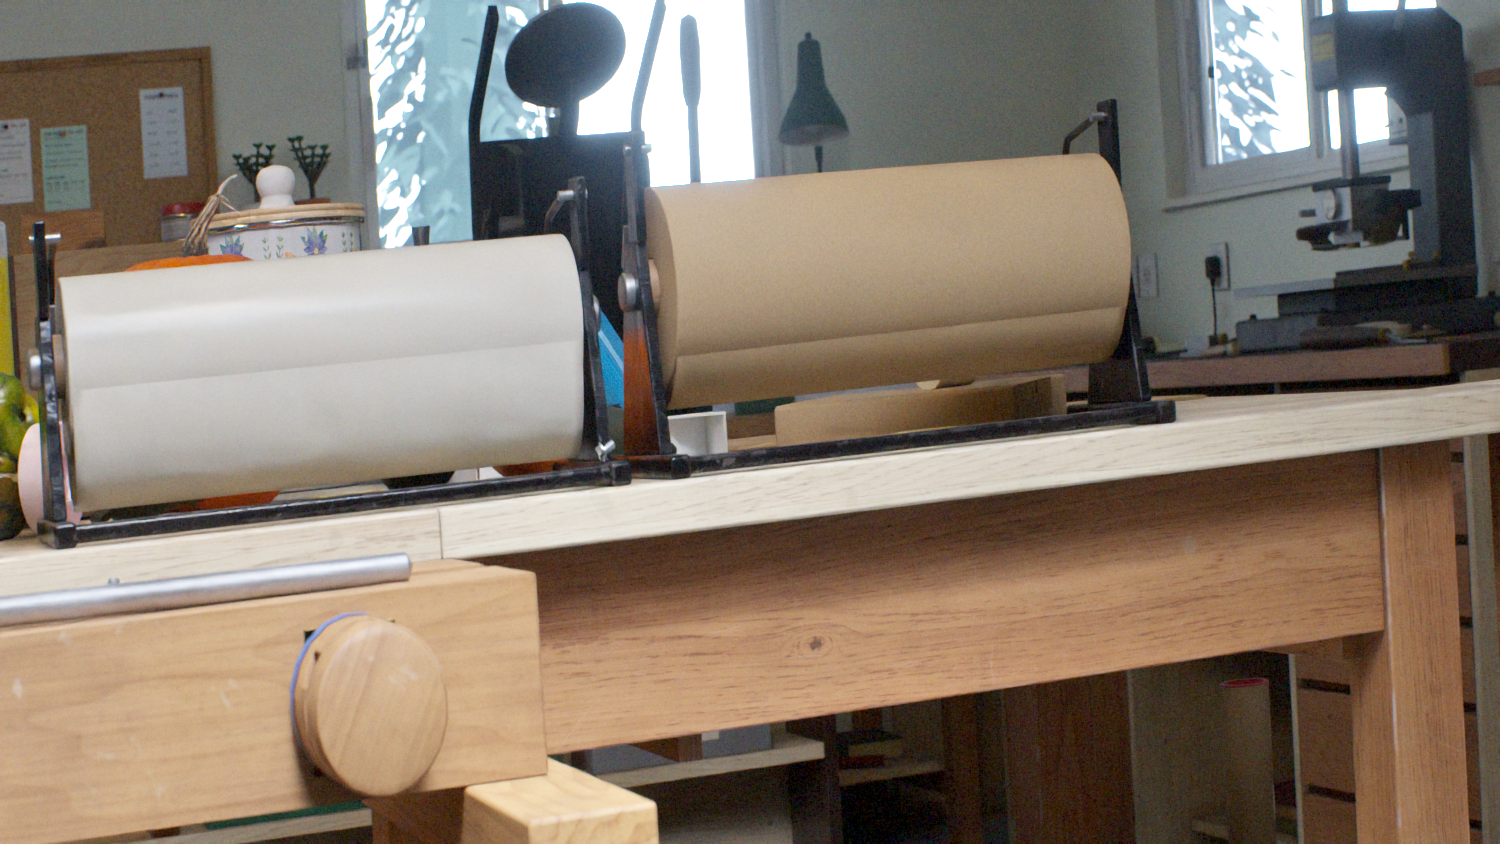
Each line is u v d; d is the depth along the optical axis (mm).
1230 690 2978
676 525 1966
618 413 2212
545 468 2173
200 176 6193
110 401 1892
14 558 1815
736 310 2030
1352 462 2197
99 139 6118
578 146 4145
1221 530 2158
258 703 1484
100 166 6119
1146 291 6622
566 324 1997
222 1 6225
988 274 2095
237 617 1481
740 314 2032
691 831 4171
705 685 2017
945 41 6811
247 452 1931
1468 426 2185
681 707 2011
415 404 1965
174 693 1469
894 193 2088
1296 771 4874
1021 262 2103
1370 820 2246
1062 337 2138
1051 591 2109
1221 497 2158
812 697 2045
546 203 4136
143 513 2094
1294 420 2132
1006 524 2097
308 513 1905
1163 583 2141
